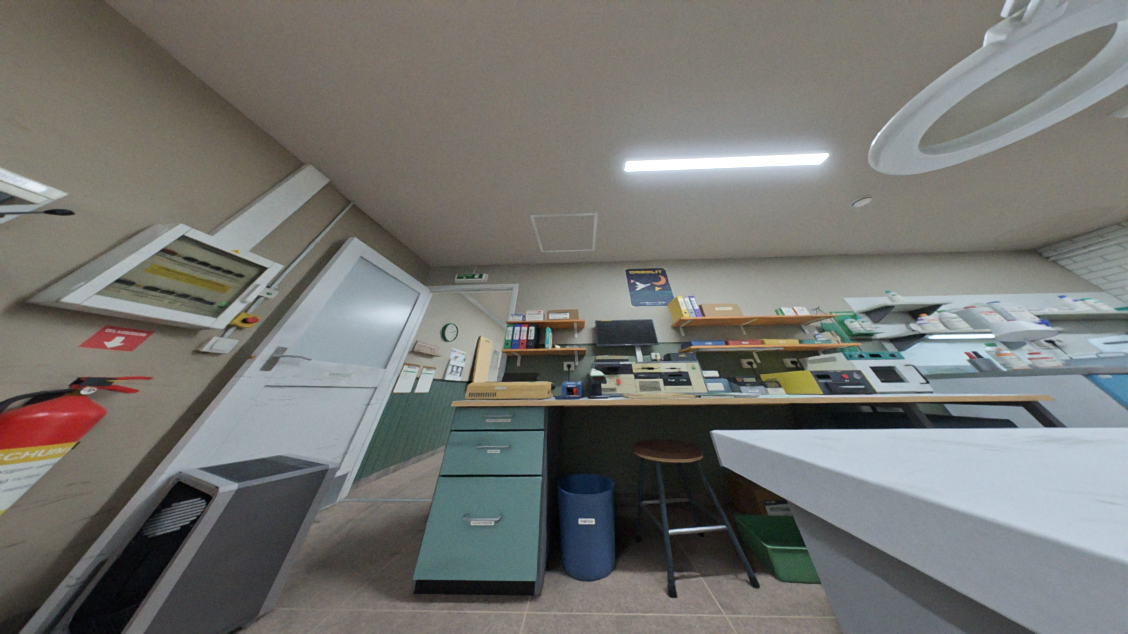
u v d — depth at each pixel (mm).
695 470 1408
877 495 75
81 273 729
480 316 3702
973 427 987
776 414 1567
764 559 853
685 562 878
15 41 669
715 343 1655
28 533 662
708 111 1139
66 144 731
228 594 634
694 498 1327
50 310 700
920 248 2288
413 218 1816
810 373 1288
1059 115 216
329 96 1065
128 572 711
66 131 732
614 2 816
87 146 763
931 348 1787
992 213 1835
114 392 791
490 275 2403
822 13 845
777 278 2242
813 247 2251
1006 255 2305
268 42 899
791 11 840
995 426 986
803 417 1482
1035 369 1213
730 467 150
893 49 938
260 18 842
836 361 1450
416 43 906
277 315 1224
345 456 1432
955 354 1754
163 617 557
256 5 813
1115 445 116
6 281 648
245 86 1027
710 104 1111
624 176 1480
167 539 772
